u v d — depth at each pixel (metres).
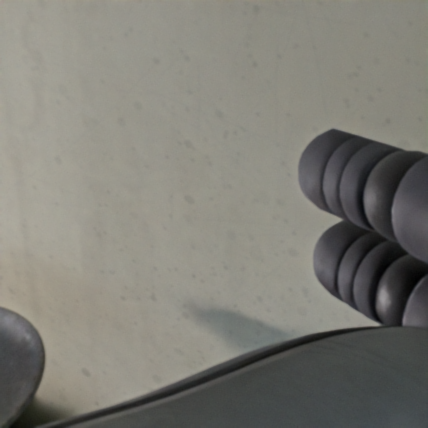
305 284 0.450
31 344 0.475
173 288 0.503
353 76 0.358
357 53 0.350
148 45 0.398
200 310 0.504
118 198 0.475
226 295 0.485
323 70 0.363
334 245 0.177
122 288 0.526
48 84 0.444
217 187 0.435
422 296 0.156
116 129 0.442
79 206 0.495
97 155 0.461
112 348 0.574
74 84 0.435
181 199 0.453
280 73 0.374
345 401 0.066
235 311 0.490
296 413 0.065
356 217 0.158
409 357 0.071
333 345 0.072
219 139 0.414
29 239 0.539
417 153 0.152
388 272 0.165
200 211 0.452
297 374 0.068
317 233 0.424
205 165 0.429
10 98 0.464
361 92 0.361
